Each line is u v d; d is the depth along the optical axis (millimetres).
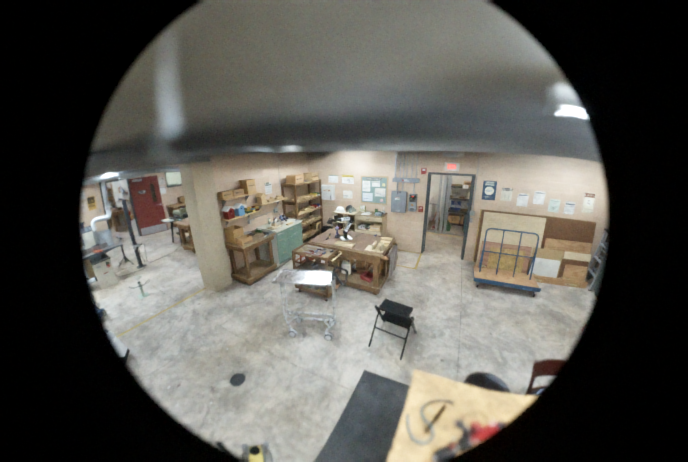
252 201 4991
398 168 5550
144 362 2538
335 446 1821
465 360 2719
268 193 5396
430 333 3224
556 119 144
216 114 1315
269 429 1963
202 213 3842
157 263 5325
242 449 1676
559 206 4235
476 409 1321
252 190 4643
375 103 208
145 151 408
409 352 2913
